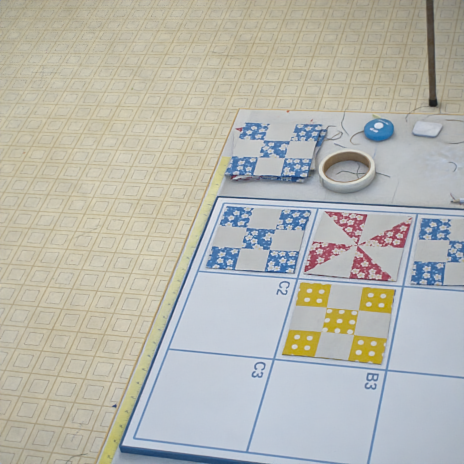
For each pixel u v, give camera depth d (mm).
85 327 2746
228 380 1479
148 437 1429
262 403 1440
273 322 1544
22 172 3268
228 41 3618
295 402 1433
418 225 1642
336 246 1634
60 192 3167
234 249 1665
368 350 1475
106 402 2554
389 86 3289
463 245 1592
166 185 3112
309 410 1419
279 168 1796
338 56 3450
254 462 1372
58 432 2511
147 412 1461
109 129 3359
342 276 1586
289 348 1500
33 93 3576
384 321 1509
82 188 3164
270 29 3631
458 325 1485
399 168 1764
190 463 1403
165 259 2884
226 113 3322
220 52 3577
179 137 3270
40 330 2764
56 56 3723
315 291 1572
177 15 3794
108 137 3329
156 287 2812
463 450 1337
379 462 1343
